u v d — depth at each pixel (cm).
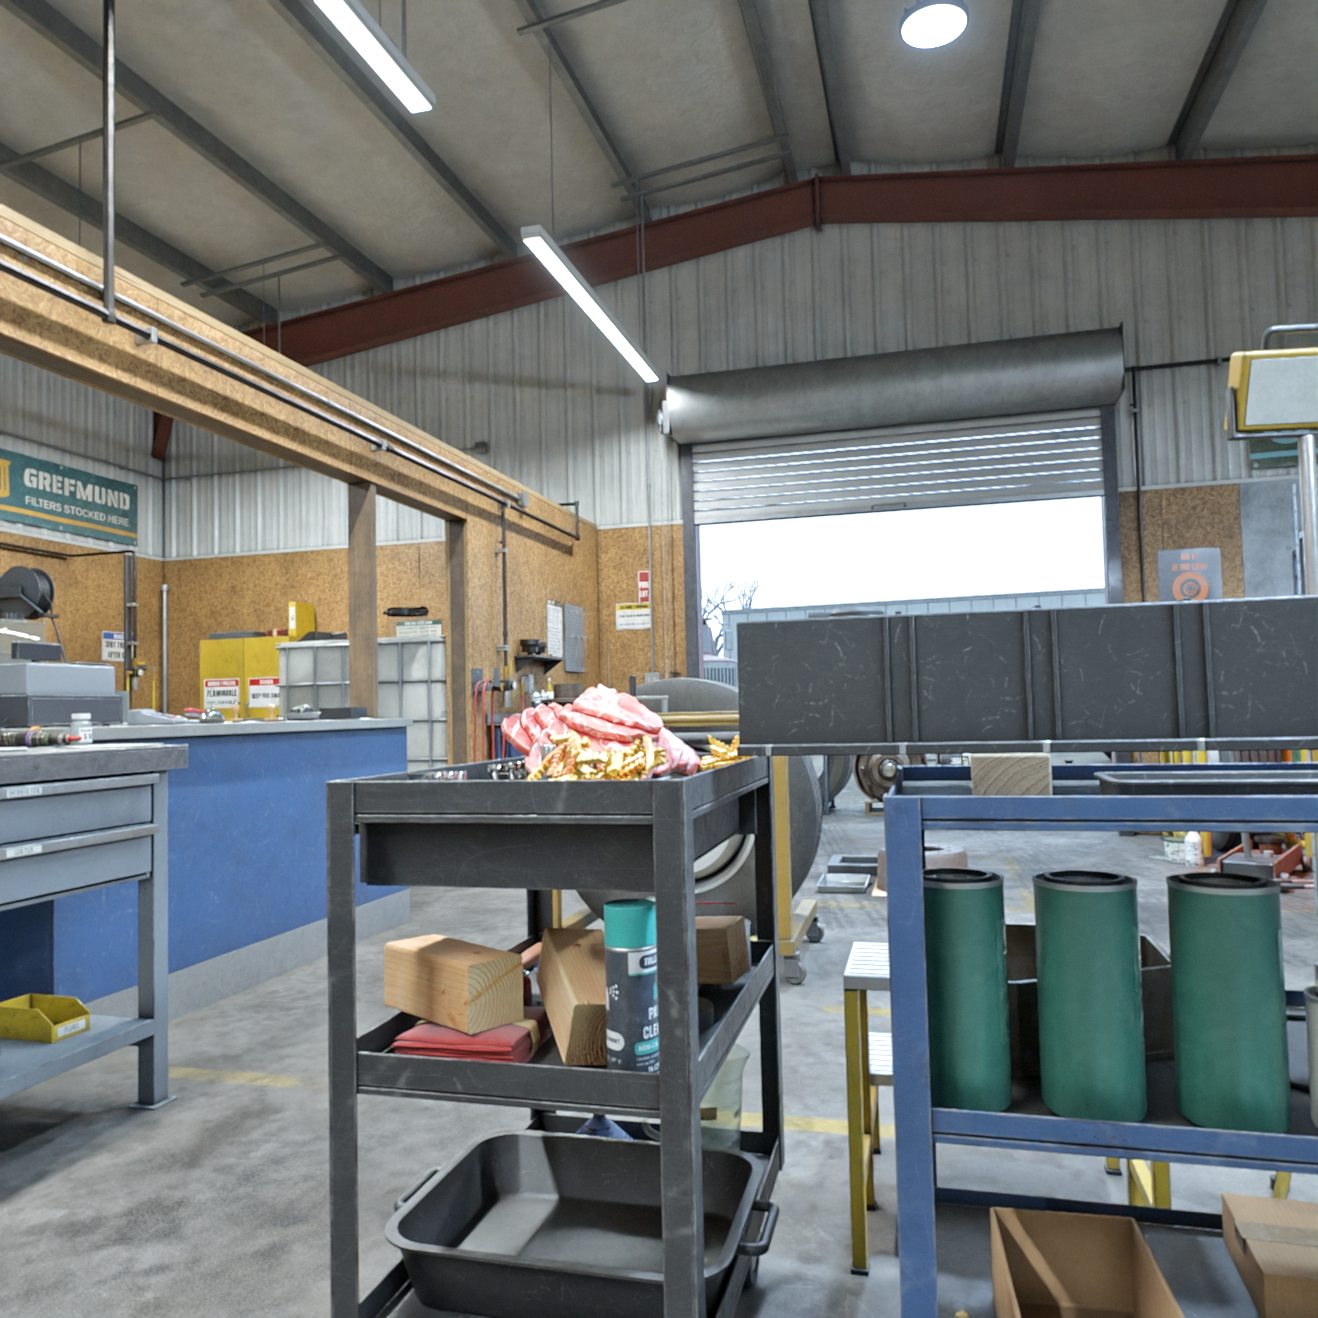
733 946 160.3
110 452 875.0
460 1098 122.0
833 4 605.4
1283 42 599.6
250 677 847.9
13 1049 231.0
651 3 587.4
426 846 130.4
